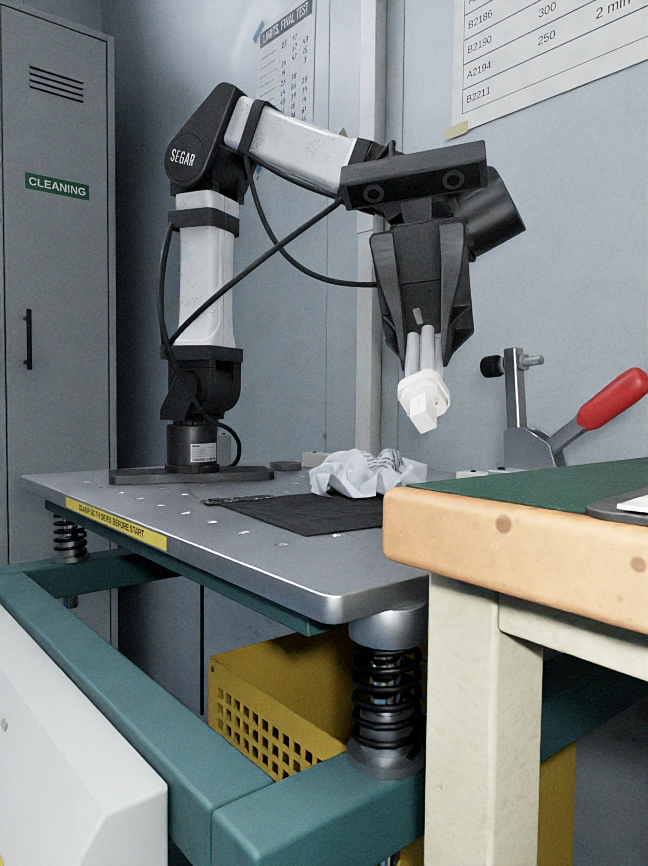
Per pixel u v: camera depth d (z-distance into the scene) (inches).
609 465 13.64
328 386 50.00
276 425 55.64
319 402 50.92
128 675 19.81
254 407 58.29
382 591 14.17
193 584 68.39
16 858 15.01
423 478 26.65
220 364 31.57
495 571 8.40
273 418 55.97
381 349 45.19
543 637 9.19
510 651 10.10
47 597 27.30
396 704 14.65
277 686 29.89
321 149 26.88
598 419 18.59
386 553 9.99
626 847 32.47
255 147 28.21
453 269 21.18
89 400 68.09
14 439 63.61
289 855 12.60
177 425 30.58
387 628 14.38
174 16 68.59
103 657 21.14
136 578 35.13
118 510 22.97
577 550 7.49
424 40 41.55
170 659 73.23
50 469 65.91
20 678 20.41
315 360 51.19
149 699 18.26
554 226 34.73
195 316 25.19
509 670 10.11
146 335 76.16
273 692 29.76
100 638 22.78
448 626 10.56
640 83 31.01
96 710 18.39
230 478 30.96
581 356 33.70
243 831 12.77
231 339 31.06
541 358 20.22
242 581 15.92
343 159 26.27
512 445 20.72
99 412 68.82
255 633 59.09
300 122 27.36
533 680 10.55
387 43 44.14
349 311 47.87
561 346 34.58
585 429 19.01
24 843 15.13
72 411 67.03
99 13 84.29
